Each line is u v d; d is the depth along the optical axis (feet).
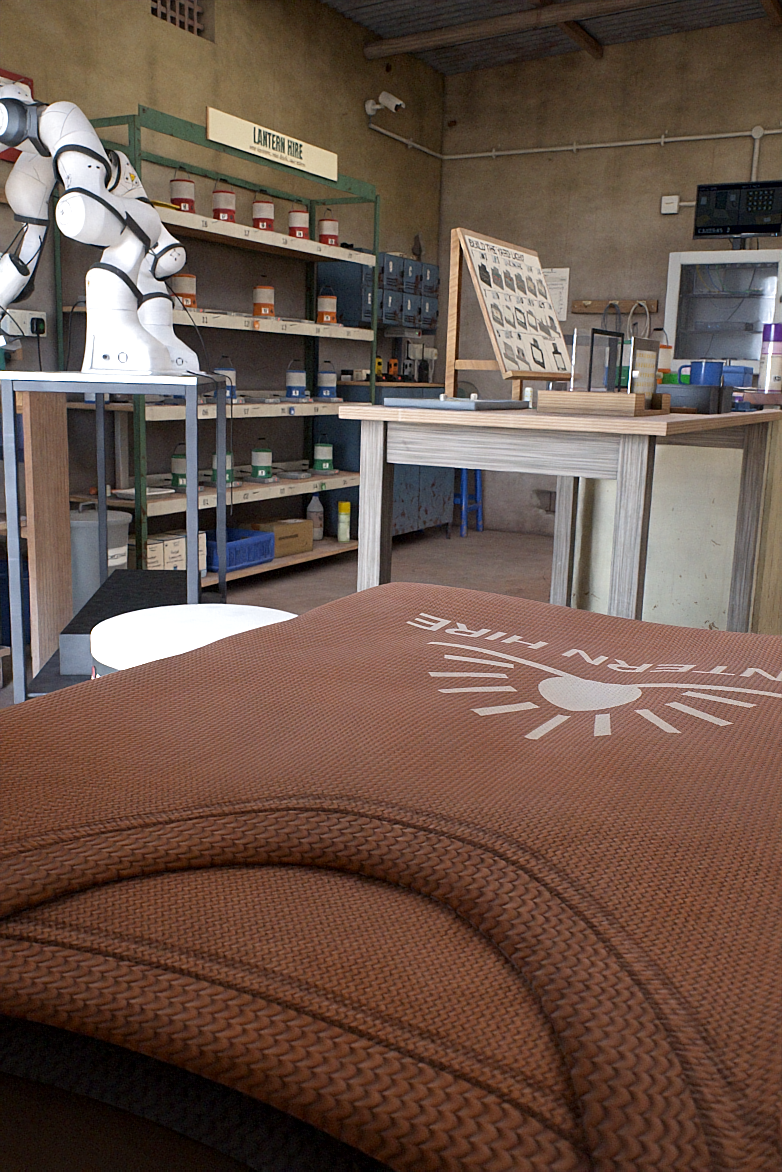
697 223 17.719
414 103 19.654
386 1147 0.525
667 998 0.606
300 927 0.704
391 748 0.949
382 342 19.693
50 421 9.800
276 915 0.718
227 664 1.189
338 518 17.262
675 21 17.868
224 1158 0.611
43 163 9.110
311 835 0.805
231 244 15.139
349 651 1.296
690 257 17.464
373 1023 0.613
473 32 16.998
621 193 19.286
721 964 0.639
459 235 7.105
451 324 7.307
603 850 0.766
